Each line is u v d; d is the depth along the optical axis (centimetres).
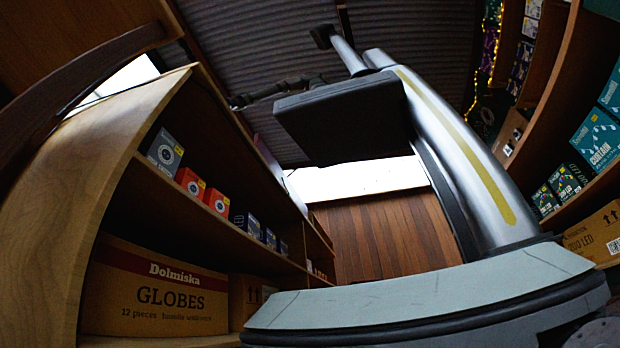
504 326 15.7
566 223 109.5
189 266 52.8
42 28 25.4
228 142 80.5
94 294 26.9
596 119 57.1
